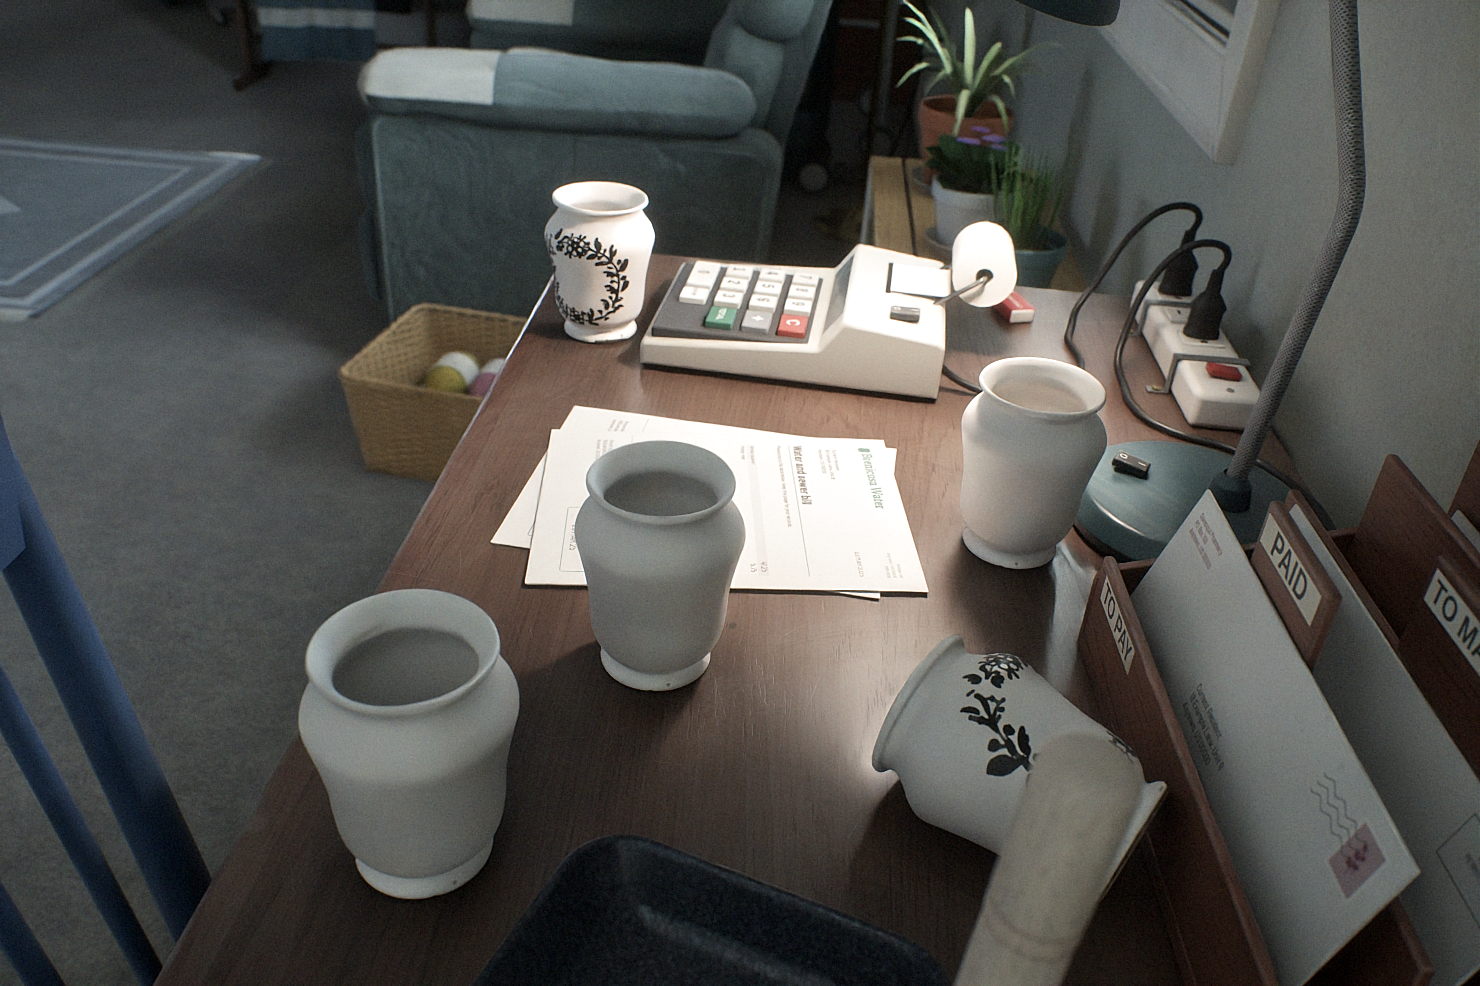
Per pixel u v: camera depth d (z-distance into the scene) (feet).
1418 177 2.513
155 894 2.369
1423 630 1.576
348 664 1.617
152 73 14.438
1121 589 1.995
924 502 2.577
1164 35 4.332
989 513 2.320
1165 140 4.339
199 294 9.171
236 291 9.262
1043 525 2.302
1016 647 2.176
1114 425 2.937
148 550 6.386
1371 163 2.729
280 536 6.571
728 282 3.211
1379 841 1.369
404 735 1.448
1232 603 1.798
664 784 1.836
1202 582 1.894
